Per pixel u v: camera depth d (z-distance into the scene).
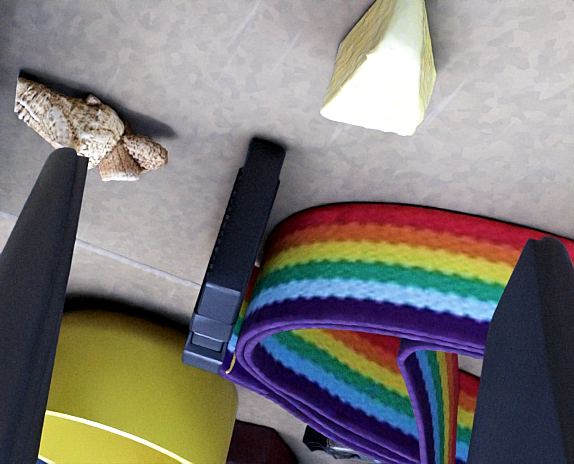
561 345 0.117
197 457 0.567
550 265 0.123
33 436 0.107
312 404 0.504
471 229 0.430
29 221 0.113
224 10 0.372
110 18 0.390
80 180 0.118
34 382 0.103
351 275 0.434
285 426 0.668
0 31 0.413
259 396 0.640
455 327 0.419
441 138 0.399
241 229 0.414
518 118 0.378
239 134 0.429
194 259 0.523
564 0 0.328
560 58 0.349
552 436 0.112
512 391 0.123
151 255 0.530
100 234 0.526
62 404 0.556
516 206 0.421
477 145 0.397
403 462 0.535
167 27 0.387
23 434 0.100
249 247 0.413
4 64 0.430
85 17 0.394
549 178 0.401
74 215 0.115
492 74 0.363
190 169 0.459
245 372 0.495
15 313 0.107
